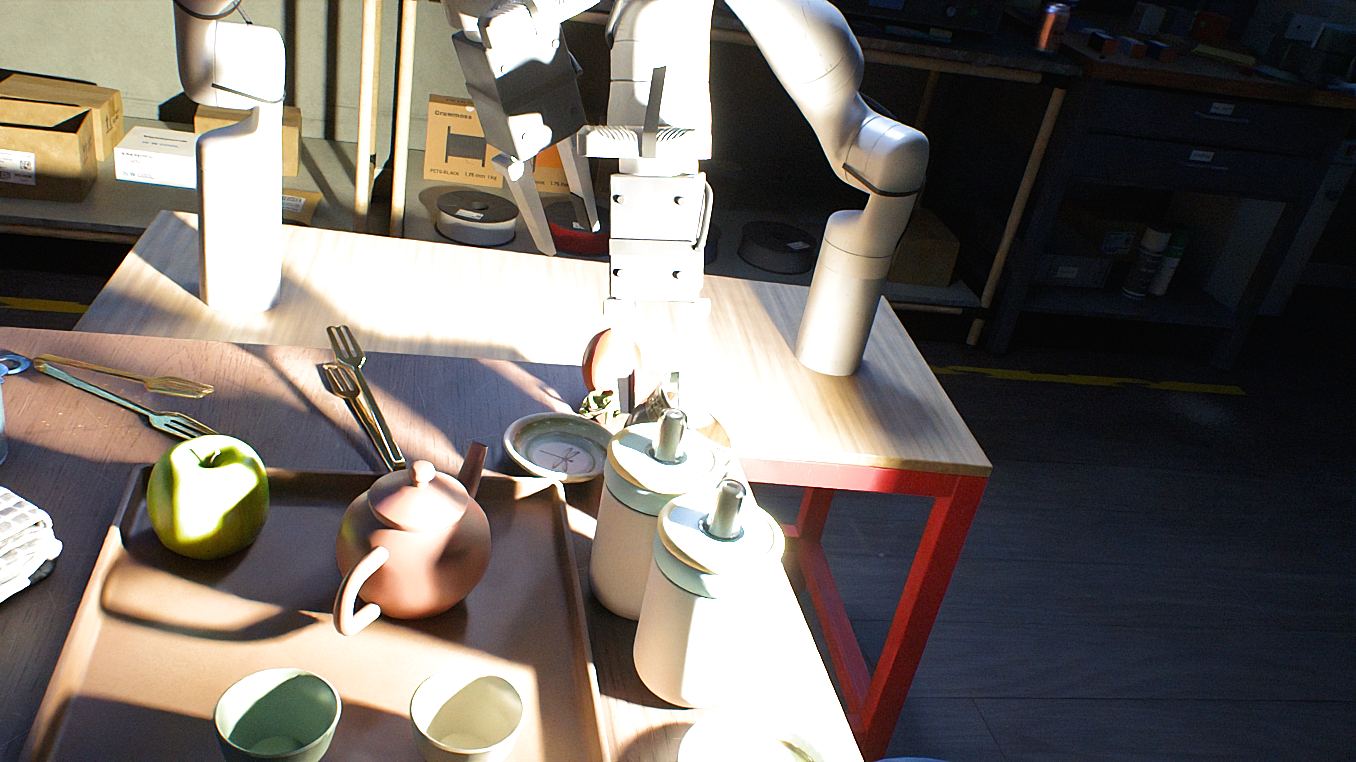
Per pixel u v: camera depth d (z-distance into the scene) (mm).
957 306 3003
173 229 1549
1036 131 2991
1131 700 1964
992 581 2193
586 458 945
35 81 2811
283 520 817
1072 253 3358
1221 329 3569
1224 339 3238
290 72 3132
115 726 640
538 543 843
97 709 648
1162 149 2862
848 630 1770
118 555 752
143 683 669
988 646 2021
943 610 2087
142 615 715
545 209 2851
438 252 1634
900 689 1549
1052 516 2437
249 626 722
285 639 717
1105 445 2762
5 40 2977
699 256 850
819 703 755
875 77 3429
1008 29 2995
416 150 3252
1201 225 3636
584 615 756
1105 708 1934
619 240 827
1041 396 2936
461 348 1401
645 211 821
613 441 759
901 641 1504
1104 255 3218
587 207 921
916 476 1373
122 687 664
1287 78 2816
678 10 778
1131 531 2440
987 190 3690
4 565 685
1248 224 3507
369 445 922
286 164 2900
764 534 698
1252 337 3554
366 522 725
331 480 847
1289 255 3592
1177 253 3208
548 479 885
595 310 1559
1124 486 2604
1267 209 3491
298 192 2776
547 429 965
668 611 692
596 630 778
